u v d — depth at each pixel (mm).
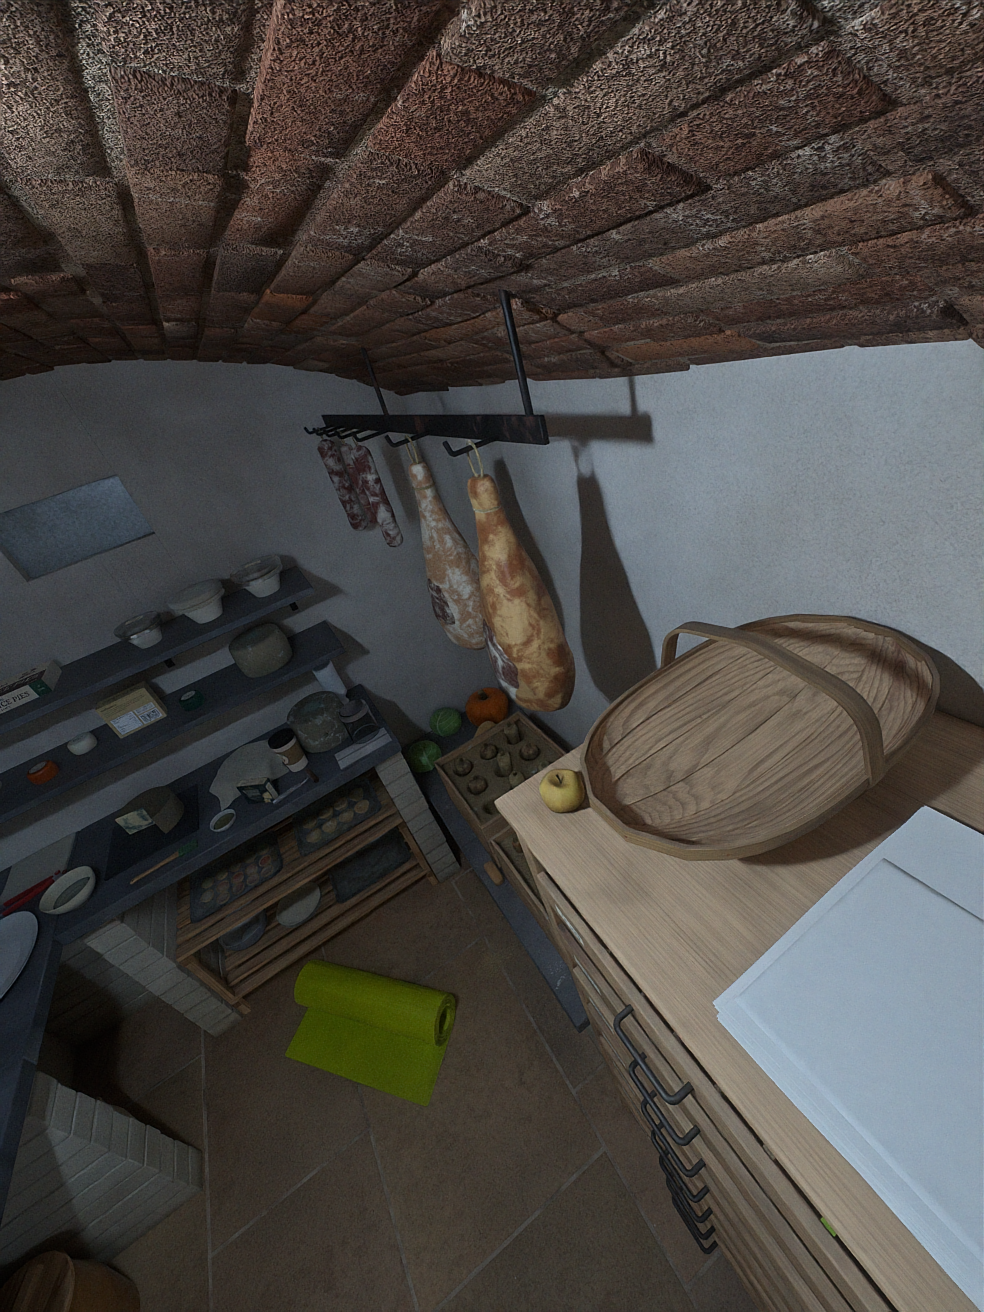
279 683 1760
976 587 622
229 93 279
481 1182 1480
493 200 397
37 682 1503
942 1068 424
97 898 1592
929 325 501
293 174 377
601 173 348
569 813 746
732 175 336
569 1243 1342
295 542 1900
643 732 747
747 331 625
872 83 247
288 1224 1514
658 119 284
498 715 2366
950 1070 422
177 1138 1768
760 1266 795
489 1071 1693
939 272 418
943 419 572
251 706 2049
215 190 386
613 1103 1547
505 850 1625
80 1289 1316
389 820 2086
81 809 1883
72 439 1497
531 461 1343
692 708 774
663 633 1209
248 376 1646
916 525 645
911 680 668
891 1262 363
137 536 1698
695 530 967
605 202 377
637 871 647
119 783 1914
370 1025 1826
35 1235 1374
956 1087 414
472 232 459
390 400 1878
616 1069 1273
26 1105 1176
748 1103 448
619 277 539
